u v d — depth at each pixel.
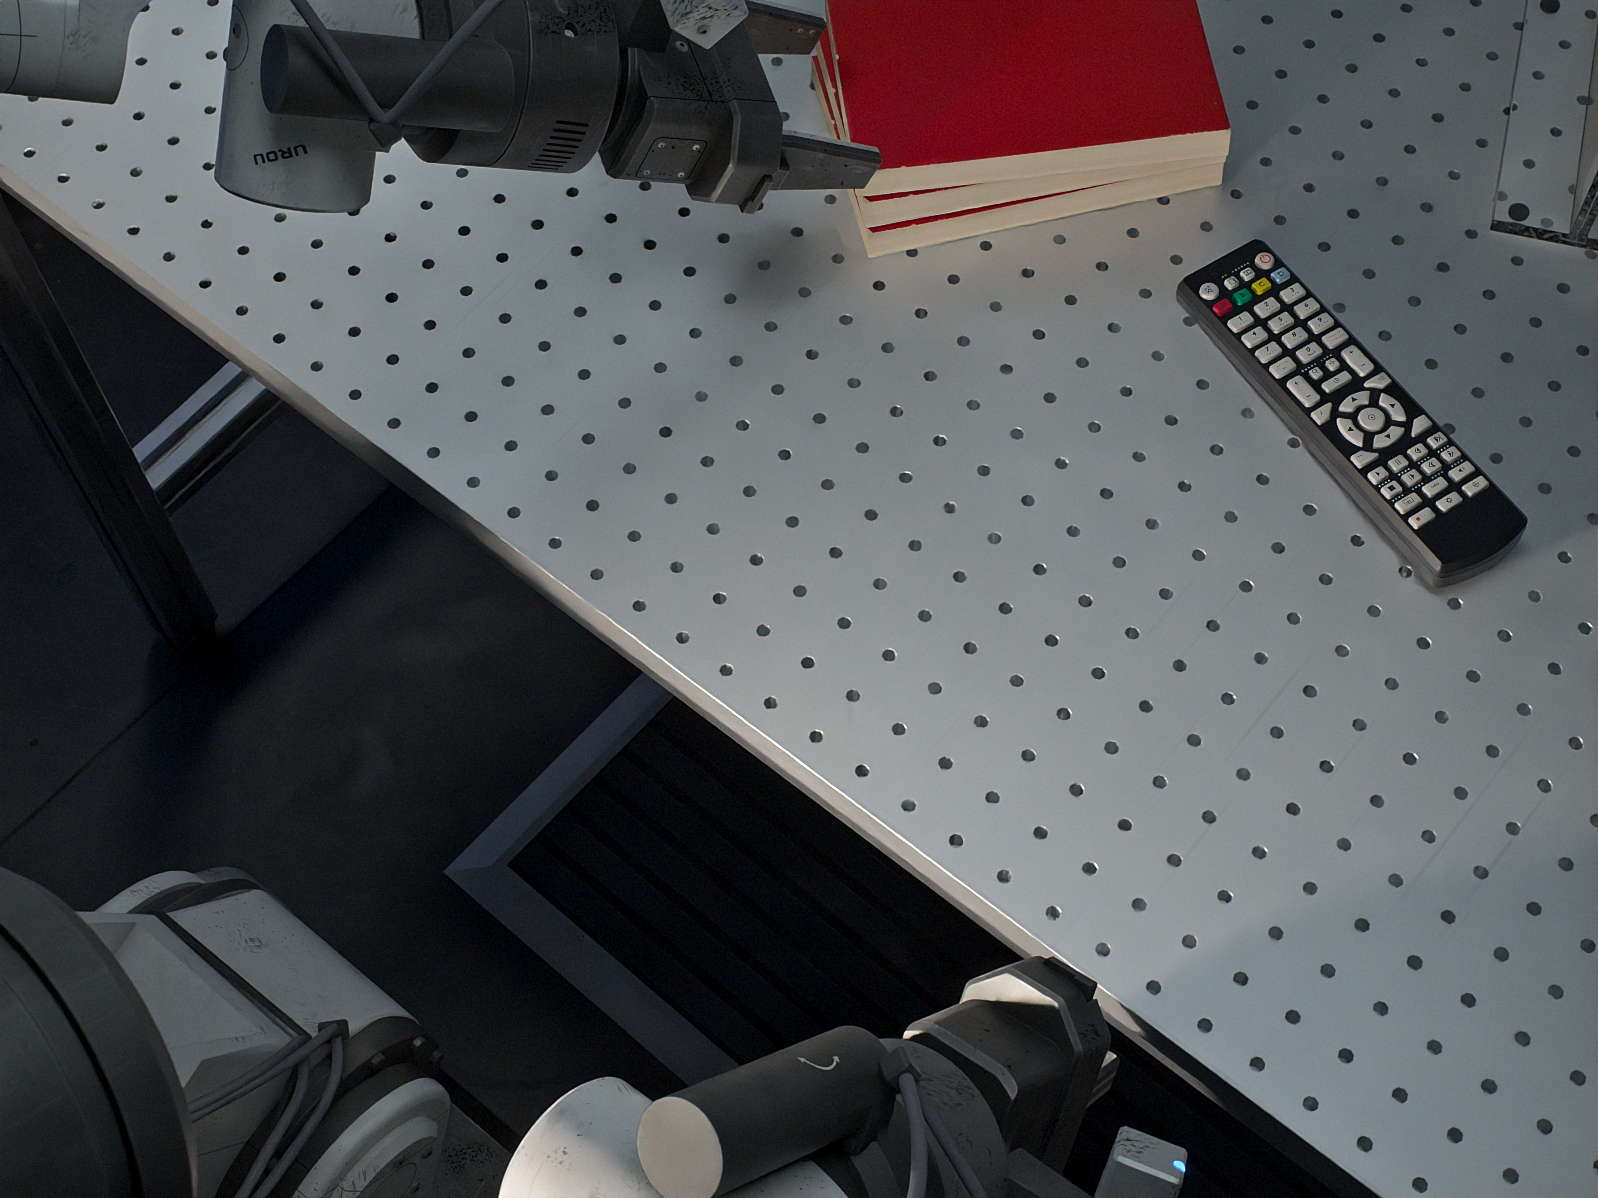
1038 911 0.970
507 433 1.085
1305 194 1.141
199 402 1.760
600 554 1.054
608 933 1.783
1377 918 0.966
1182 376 1.093
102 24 0.900
